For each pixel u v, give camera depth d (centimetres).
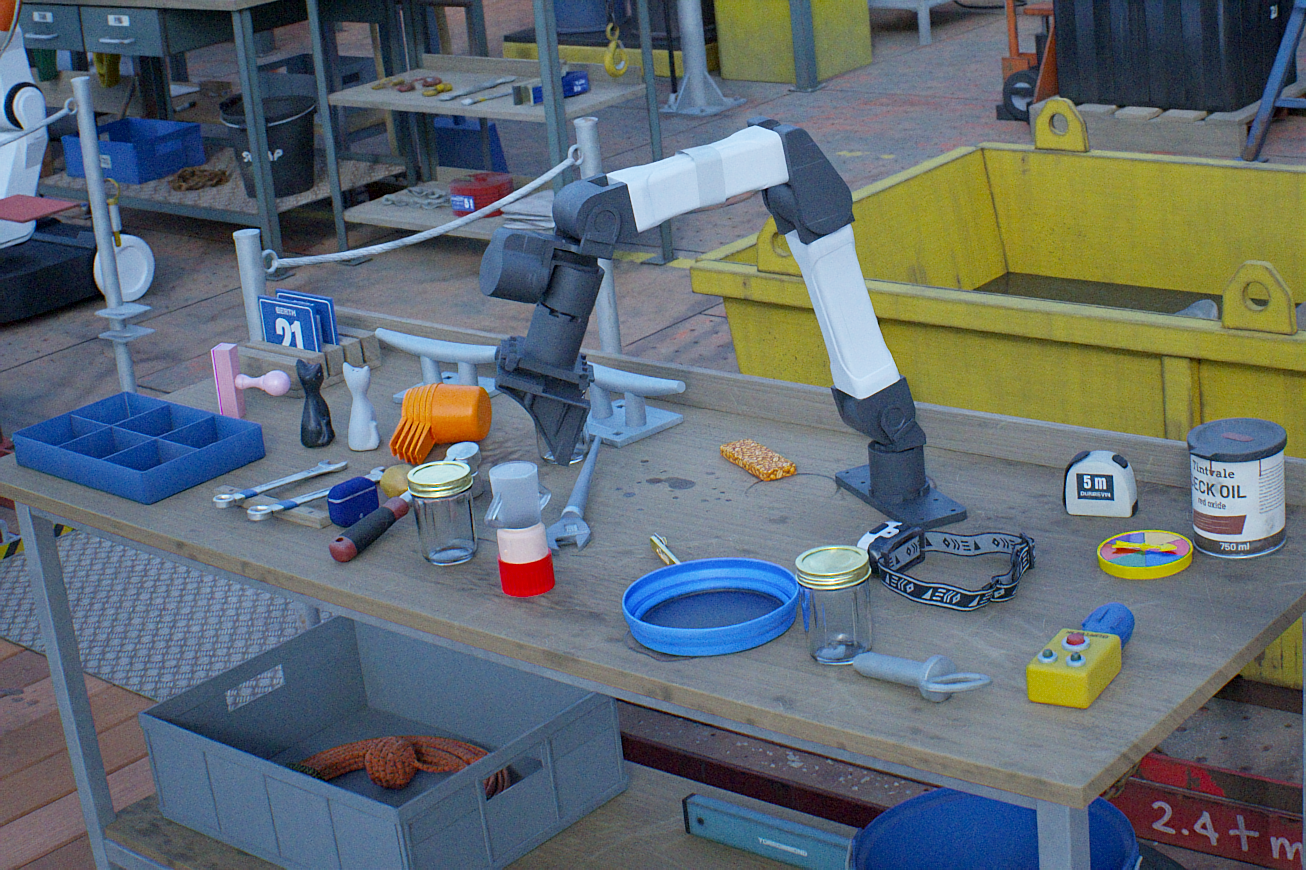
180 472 281.9
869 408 254.0
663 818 300.8
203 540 265.6
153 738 304.0
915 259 449.9
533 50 988.4
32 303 654.2
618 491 271.9
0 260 669.4
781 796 381.3
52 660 301.0
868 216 440.0
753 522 258.7
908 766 203.3
